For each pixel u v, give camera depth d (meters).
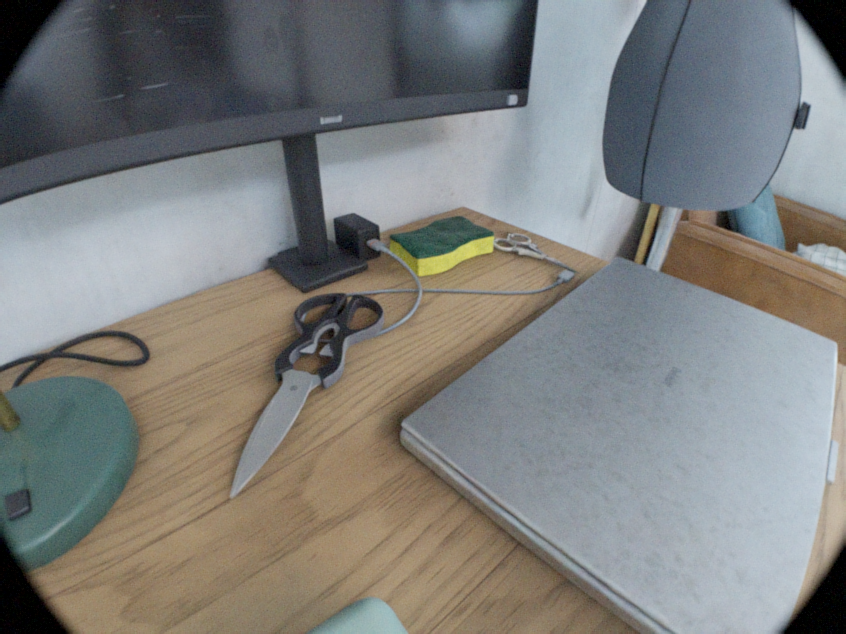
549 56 0.669
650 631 0.162
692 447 0.230
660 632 0.159
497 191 0.733
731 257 0.959
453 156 0.623
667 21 0.414
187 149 0.246
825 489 0.226
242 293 0.409
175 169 0.380
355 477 0.242
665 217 0.641
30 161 0.190
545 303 0.403
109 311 0.391
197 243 0.426
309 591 0.188
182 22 0.211
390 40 0.304
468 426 0.243
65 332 0.369
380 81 0.315
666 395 0.266
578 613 0.181
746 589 0.161
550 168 0.816
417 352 0.338
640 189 0.505
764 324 0.336
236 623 0.173
